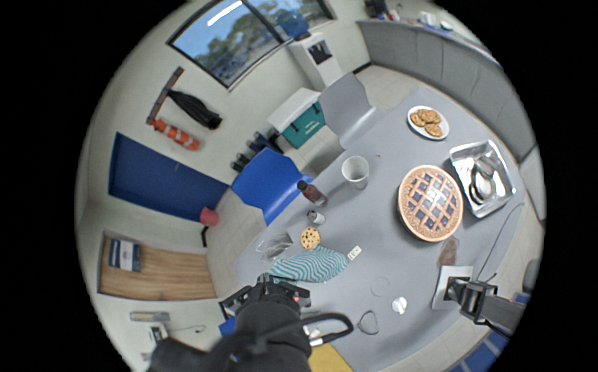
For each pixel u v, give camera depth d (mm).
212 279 2003
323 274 372
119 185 720
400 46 789
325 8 587
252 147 1659
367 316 383
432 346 554
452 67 464
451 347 429
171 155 1139
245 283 651
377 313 371
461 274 254
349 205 511
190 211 2025
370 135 530
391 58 1100
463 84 509
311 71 1198
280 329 76
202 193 1982
